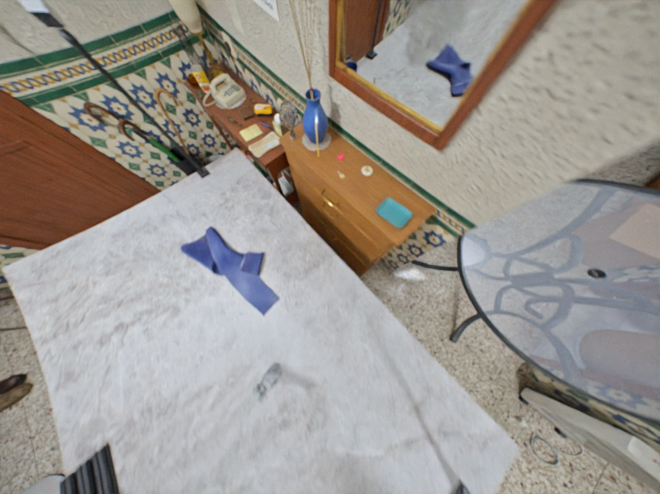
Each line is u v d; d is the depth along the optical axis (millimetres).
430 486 567
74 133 1274
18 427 1435
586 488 1223
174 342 717
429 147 636
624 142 395
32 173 1303
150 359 702
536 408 1287
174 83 1375
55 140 1259
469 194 641
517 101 440
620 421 1052
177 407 651
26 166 1274
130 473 610
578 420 1088
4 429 1438
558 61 384
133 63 1228
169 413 647
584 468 1245
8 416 1459
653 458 955
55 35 1067
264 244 834
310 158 882
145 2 1143
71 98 1190
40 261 846
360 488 569
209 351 700
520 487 1218
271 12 798
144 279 803
